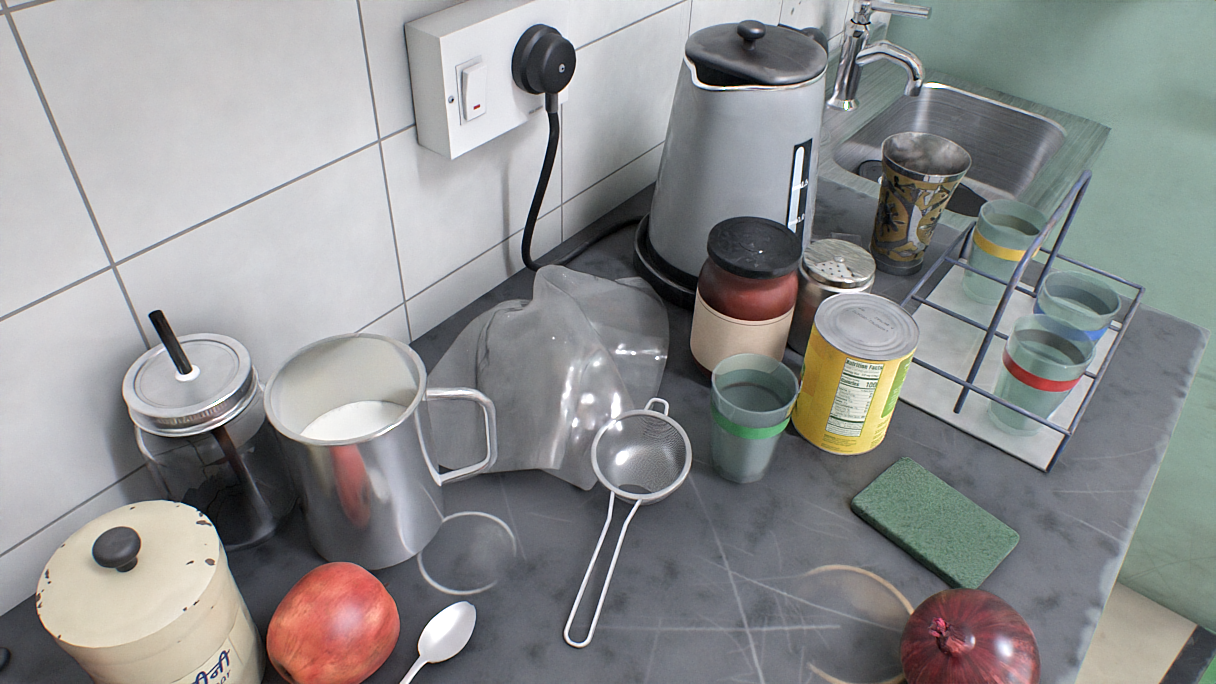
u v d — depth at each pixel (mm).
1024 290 752
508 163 741
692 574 577
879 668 530
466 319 769
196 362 518
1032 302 810
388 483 521
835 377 618
